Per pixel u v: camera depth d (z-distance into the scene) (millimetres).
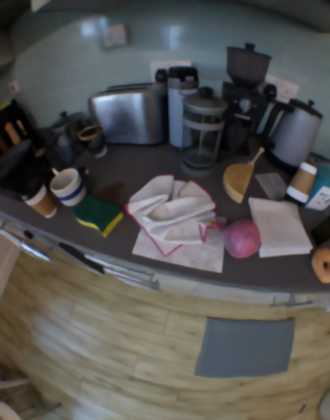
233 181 373
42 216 371
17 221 393
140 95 363
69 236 336
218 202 374
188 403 583
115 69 467
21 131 685
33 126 772
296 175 323
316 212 344
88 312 983
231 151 407
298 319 837
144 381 701
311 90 322
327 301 524
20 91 533
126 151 506
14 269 1135
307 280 250
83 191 371
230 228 275
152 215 355
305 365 584
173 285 705
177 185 388
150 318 971
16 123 625
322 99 324
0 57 250
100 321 950
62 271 1159
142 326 939
